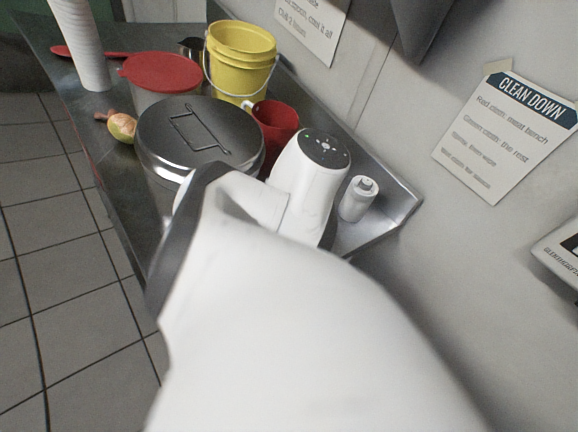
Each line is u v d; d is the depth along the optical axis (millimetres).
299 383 72
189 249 170
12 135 1845
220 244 165
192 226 182
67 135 1933
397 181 761
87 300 1382
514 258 631
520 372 706
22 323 1290
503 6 523
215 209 226
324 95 904
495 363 746
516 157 566
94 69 825
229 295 125
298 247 159
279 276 124
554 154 528
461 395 89
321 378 73
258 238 167
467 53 579
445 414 73
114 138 775
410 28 573
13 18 970
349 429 62
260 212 332
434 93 649
